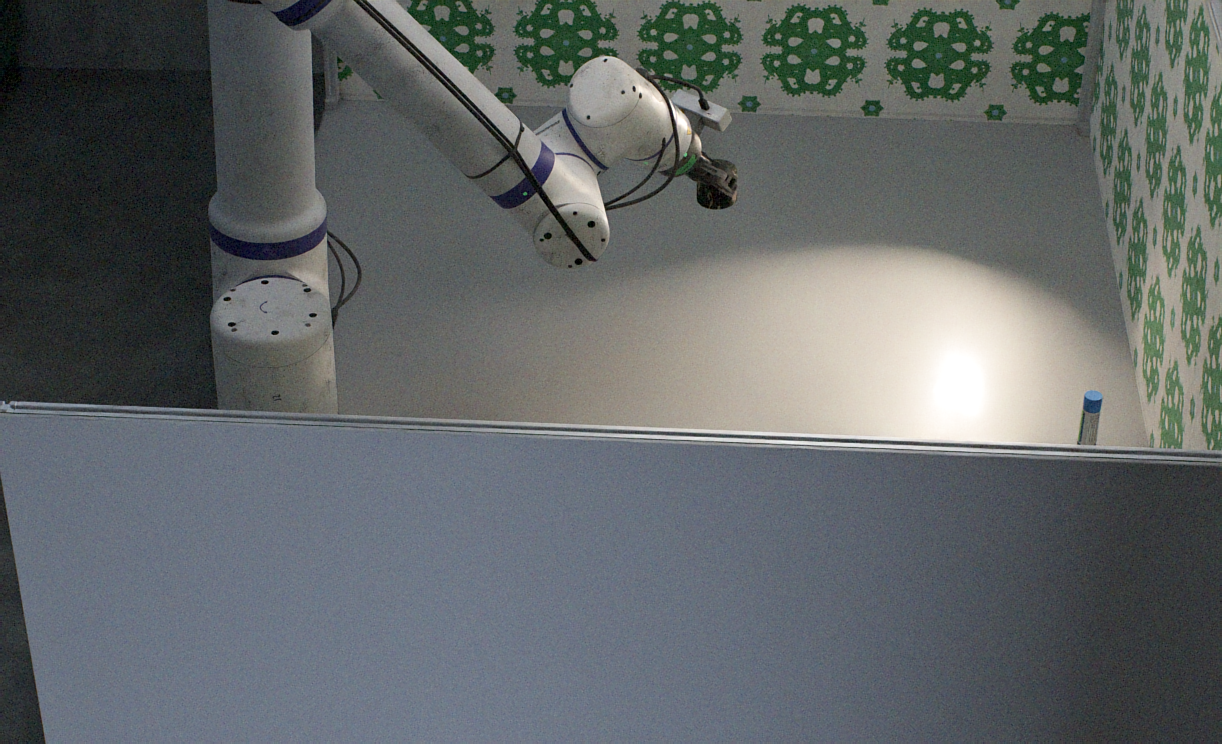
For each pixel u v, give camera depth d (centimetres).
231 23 318.7
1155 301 356.2
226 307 329.8
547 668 256.1
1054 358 374.4
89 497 246.7
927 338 378.5
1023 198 411.3
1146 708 254.4
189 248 539.7
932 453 237.6
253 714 262.3
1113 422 361.5
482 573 249.3
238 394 329.8
